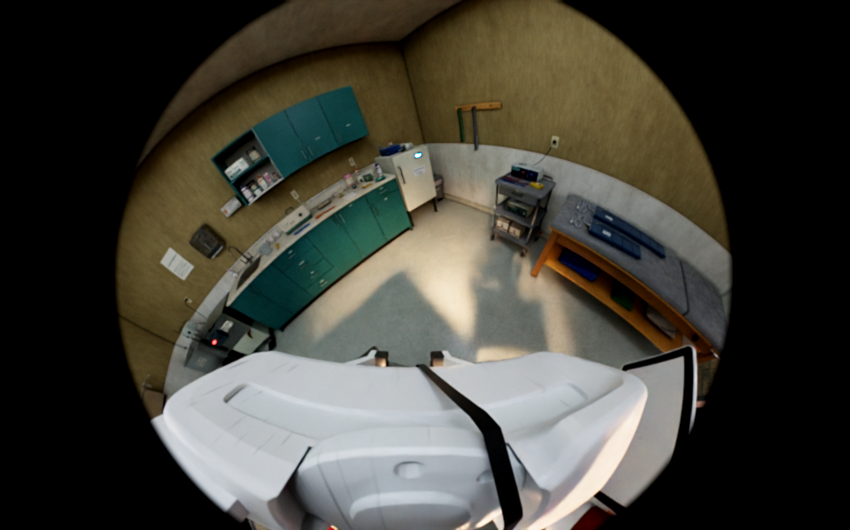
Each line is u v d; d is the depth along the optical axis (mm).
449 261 1872
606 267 781
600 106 445
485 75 859
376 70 1082
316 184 1633
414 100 1619
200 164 569
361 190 1612
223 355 1233
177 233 632
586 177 920
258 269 1210
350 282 2026
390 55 995
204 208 803
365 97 1280
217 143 600
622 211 792
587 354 915
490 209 2194
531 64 542
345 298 1879
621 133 455
